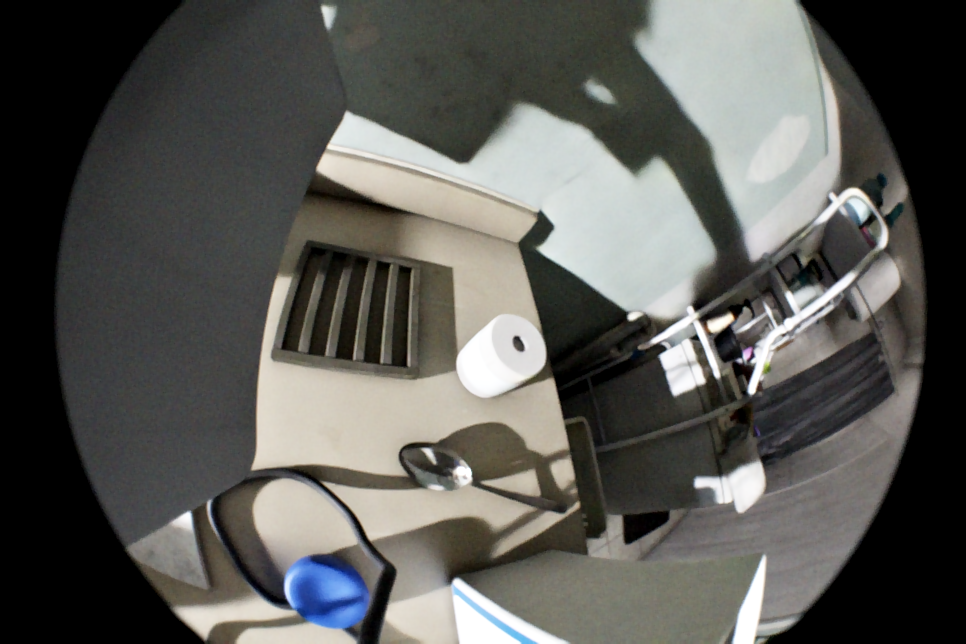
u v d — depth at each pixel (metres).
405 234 0.237
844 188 0.204
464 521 0.136
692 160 0.233
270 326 0.137
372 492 0.122
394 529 0.115
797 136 0.158
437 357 0.191
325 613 0.055
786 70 0.085
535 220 0.286
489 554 0.128
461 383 0.190
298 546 0.082
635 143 0.220
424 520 0.126
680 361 0.593
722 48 0.105
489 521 0.143
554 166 0.244
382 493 0.124
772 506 0.742
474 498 0.148
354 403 0.145
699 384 0.531
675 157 0.232
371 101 0.160
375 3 0.090
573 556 0.122
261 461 0.097
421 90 0.162
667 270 0.442
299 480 0.101
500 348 0.159
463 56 0.142
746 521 0.800
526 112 0.191
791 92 0.107
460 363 0.188
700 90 0.154
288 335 0.141
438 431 0.162
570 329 0.604
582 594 0.072
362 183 0.210
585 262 0.392
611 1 0.097
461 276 0.244
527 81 0.166
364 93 0.152
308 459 0.113
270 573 0.062
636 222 0.325
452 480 0.145
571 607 0.063
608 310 0.550
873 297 0.612
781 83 0.105
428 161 0.221
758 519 0.730
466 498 0.146
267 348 0.130
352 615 0.060
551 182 0.261
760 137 0.183
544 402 0.217
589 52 0.141
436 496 0.138
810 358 1.482
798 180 0.229
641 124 0.200
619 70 0.153
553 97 0.179
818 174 0.203
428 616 0.087
